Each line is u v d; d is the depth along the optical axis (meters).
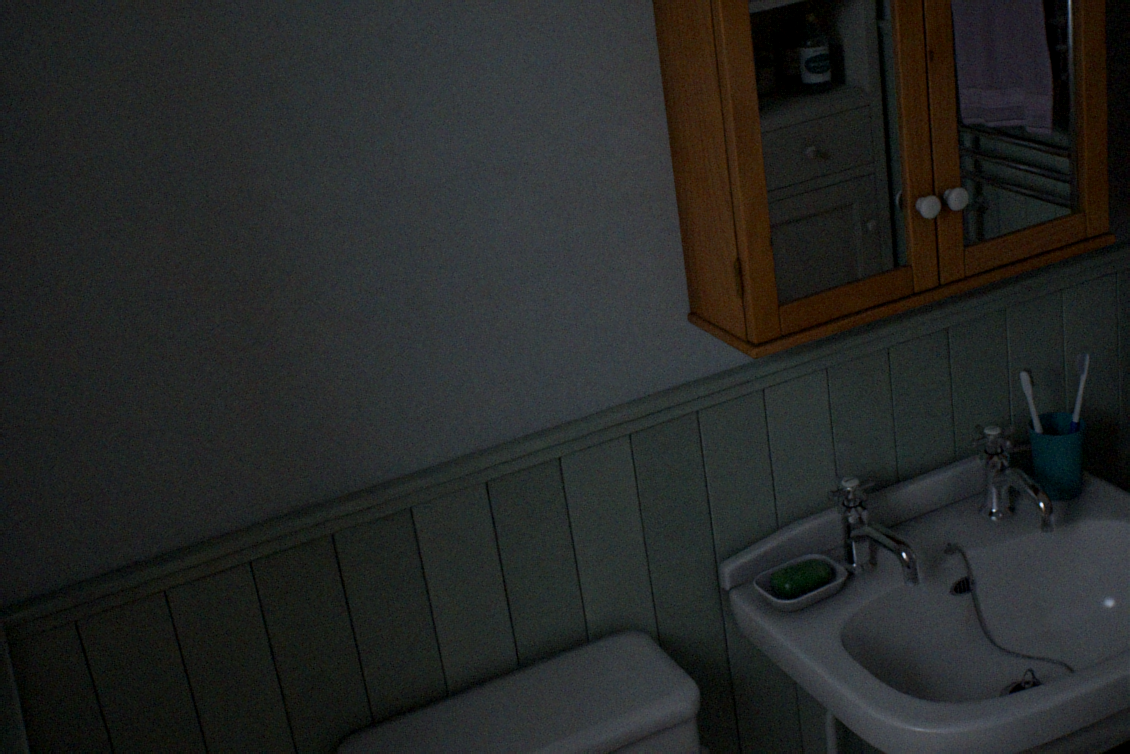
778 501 2.008
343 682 1.805
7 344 1.550
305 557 1.741
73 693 1.667
